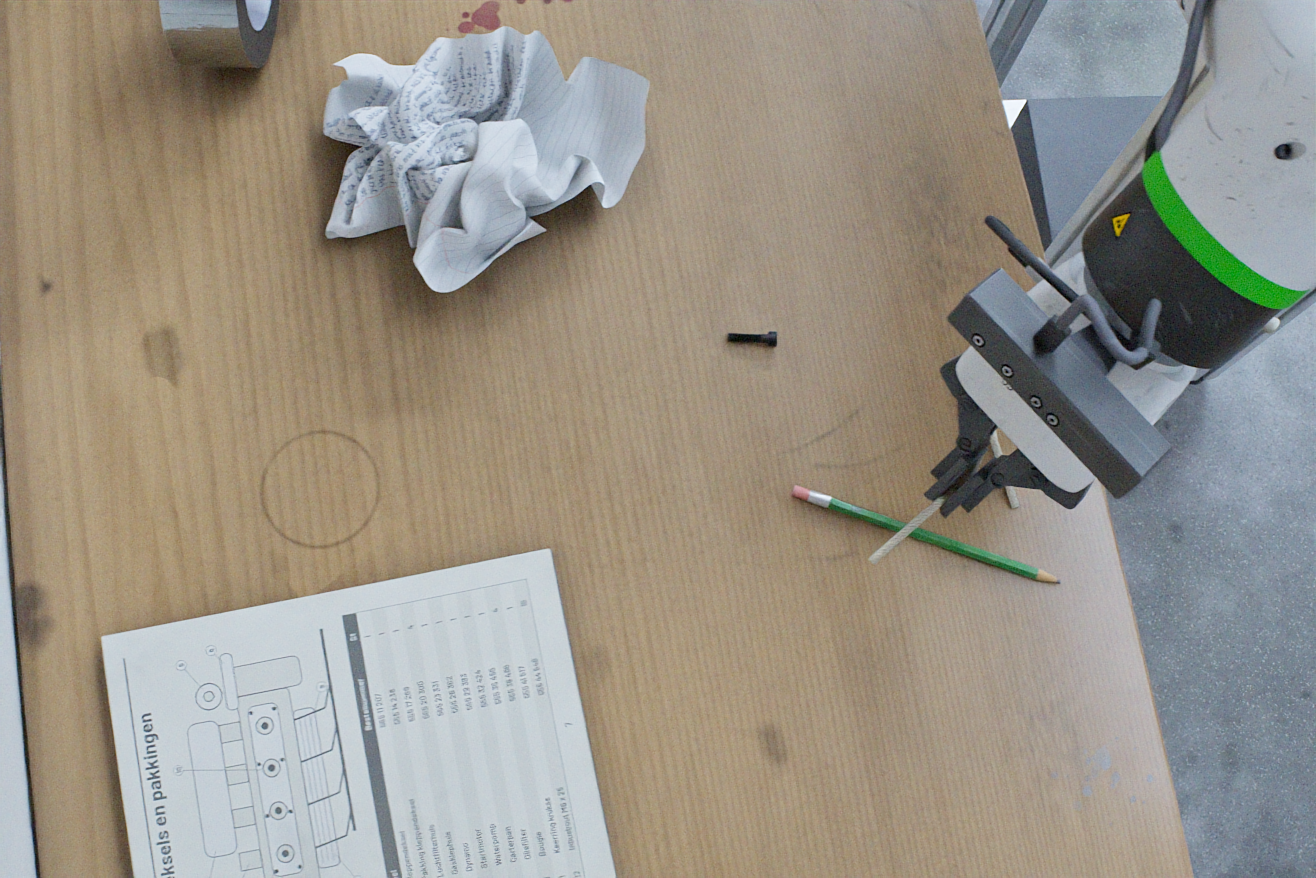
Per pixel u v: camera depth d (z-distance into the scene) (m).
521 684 0.864
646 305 0.939
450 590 0.876
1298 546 1.844
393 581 0.876
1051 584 0.903
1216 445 1.874
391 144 0.896
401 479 0.905
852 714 0.879
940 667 0.888
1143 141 1.219
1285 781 1.768
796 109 0.978
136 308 0.927
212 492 0.899
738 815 0.862
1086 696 0.886
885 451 0.920
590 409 0.920
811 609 0.894
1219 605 1.821
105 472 0.899
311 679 0.860
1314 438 1.882
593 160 0.957
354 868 0.834
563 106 0.961
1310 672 1.804
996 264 0.955
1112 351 0.686
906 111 0.980
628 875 0.851
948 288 0.949
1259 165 0.650
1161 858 0.863
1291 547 1.844
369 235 0.944
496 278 0.940
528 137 0.915
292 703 0.856
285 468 0.904
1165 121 0.705
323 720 0.854
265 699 0.856
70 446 0.903
